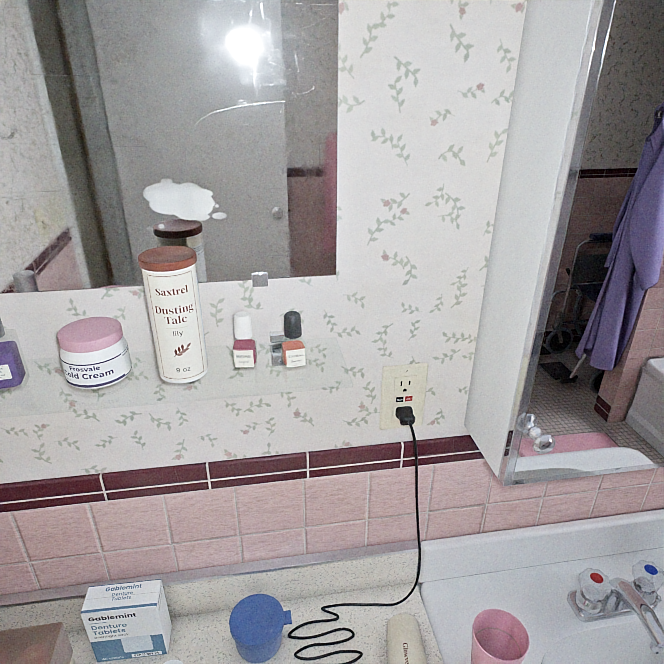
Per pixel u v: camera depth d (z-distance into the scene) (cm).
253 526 86.1
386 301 71.9
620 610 90.0
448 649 85.2
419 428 83.3
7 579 82.7
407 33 57.3
